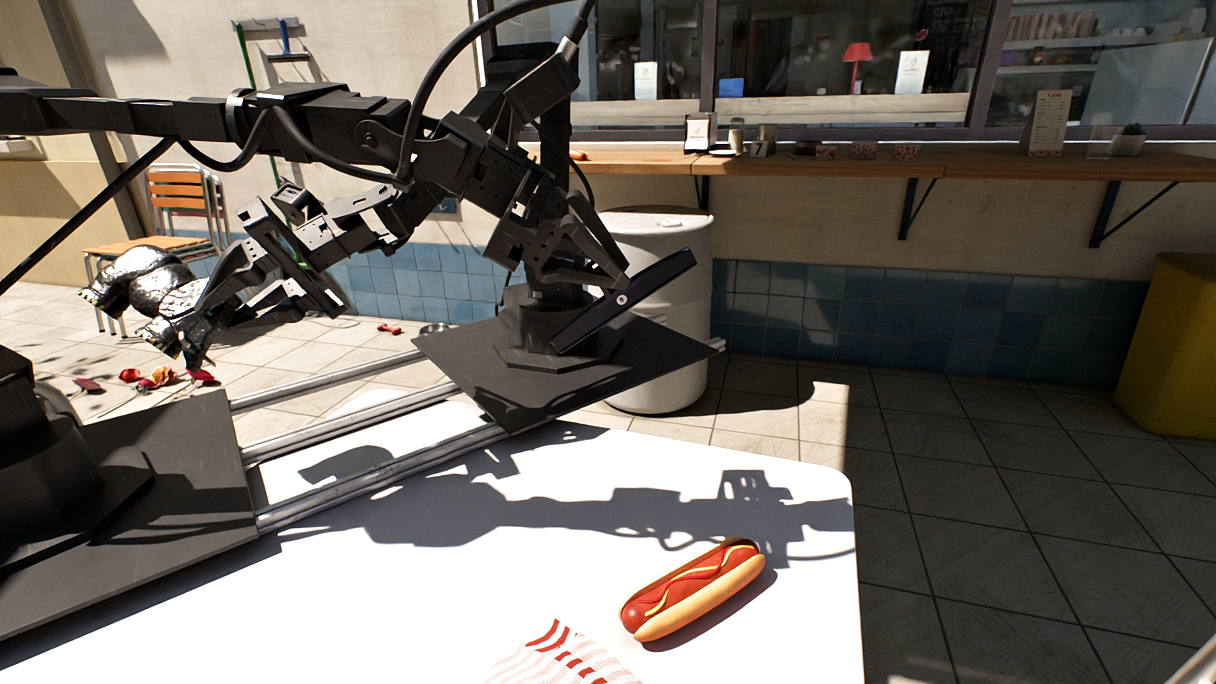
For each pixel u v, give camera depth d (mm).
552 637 457
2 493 516
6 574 503
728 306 2562
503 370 852
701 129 2161
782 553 537
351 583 517
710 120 2135
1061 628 1271
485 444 712
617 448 702
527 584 511
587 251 415
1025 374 2309
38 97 387
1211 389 1843
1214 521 1565
